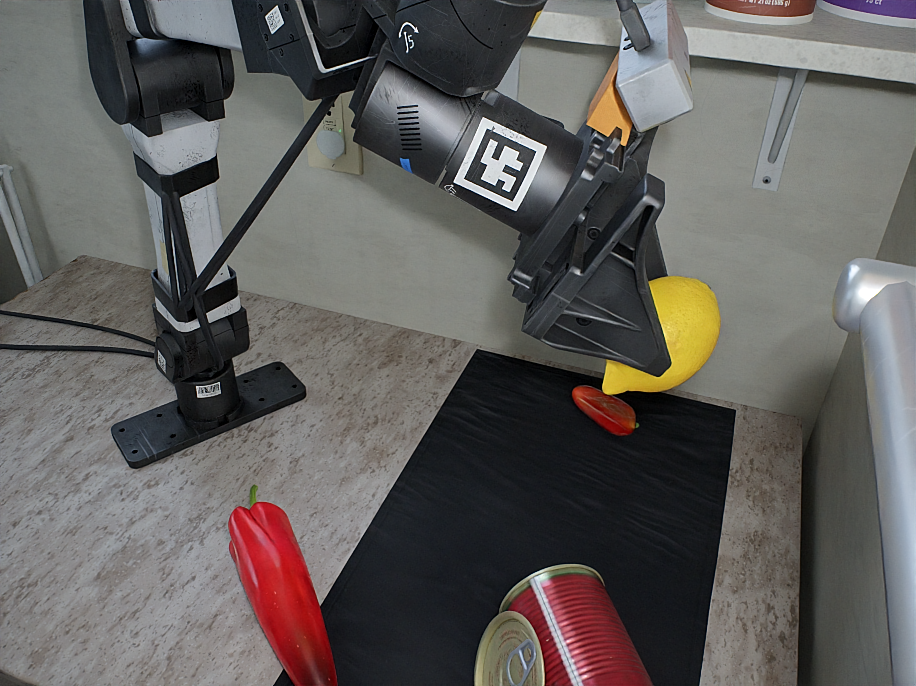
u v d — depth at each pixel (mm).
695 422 836
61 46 931
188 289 684
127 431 794
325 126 853
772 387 839
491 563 677
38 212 1109
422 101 363
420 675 588
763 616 635
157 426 802
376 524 711
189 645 605
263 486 749
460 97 367
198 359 726
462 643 611
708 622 630
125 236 1071
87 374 888
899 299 167
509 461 782
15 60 969
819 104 671
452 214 865
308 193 920
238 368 903
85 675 581
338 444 800
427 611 635
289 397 845
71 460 772
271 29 388
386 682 582
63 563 667
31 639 605
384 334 965
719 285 797
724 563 681
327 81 385
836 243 731
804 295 770
